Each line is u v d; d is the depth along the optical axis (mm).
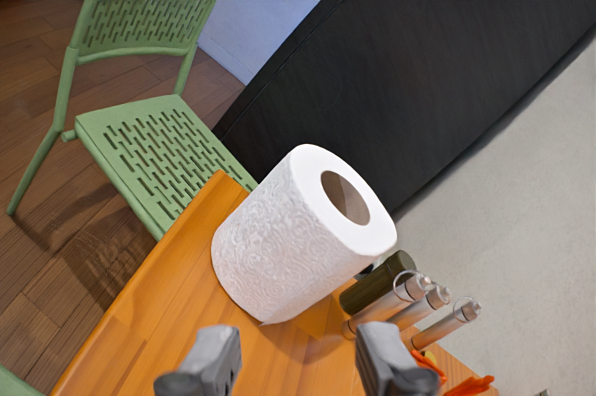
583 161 667
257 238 284
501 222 815
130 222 1217
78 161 1209
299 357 311
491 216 864
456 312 387
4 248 830
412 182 1184
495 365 556
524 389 466
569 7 807
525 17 867
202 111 1947
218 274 310
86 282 968
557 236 624
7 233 864
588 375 376
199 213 347
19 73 1215
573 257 554
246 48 2380
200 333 114
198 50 2382
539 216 708
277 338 311
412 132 1110
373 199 334
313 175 287
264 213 282
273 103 1158
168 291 271
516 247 716
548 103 917
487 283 725
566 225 618
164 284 273
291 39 1055
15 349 693
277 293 289
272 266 280
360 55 1038
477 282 755
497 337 600
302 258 269
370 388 92
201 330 116
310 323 348
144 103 902
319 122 1157
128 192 706
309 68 1086
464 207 995
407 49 1001
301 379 296
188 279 291
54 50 1440
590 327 430
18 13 1389
